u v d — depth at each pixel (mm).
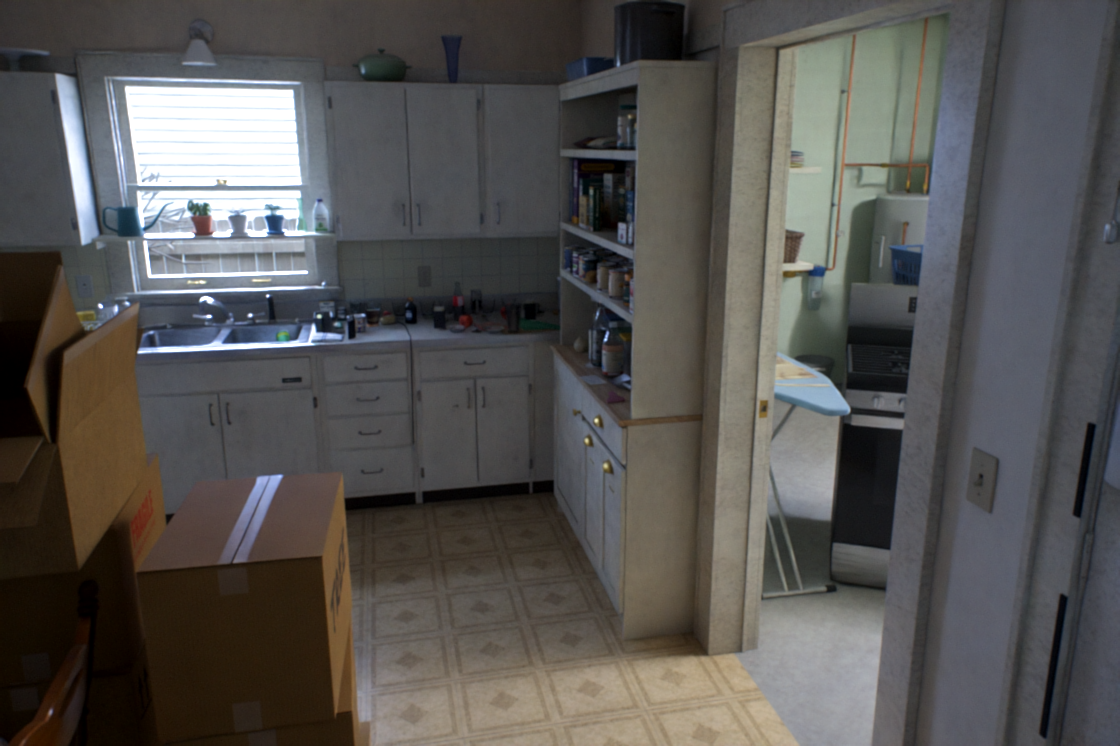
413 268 4652
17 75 3773
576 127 3872
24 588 1719
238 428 4062
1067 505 1443
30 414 1766
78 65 4055
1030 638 1546
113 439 1772
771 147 2692
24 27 3999
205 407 4004
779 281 2819
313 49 4281
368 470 4255
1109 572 1397
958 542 1749
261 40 4221
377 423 4205
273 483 1844
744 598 3096
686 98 2758
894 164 5885
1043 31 1466
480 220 4357
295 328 4432
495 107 4231
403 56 4380
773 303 2834
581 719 2789
